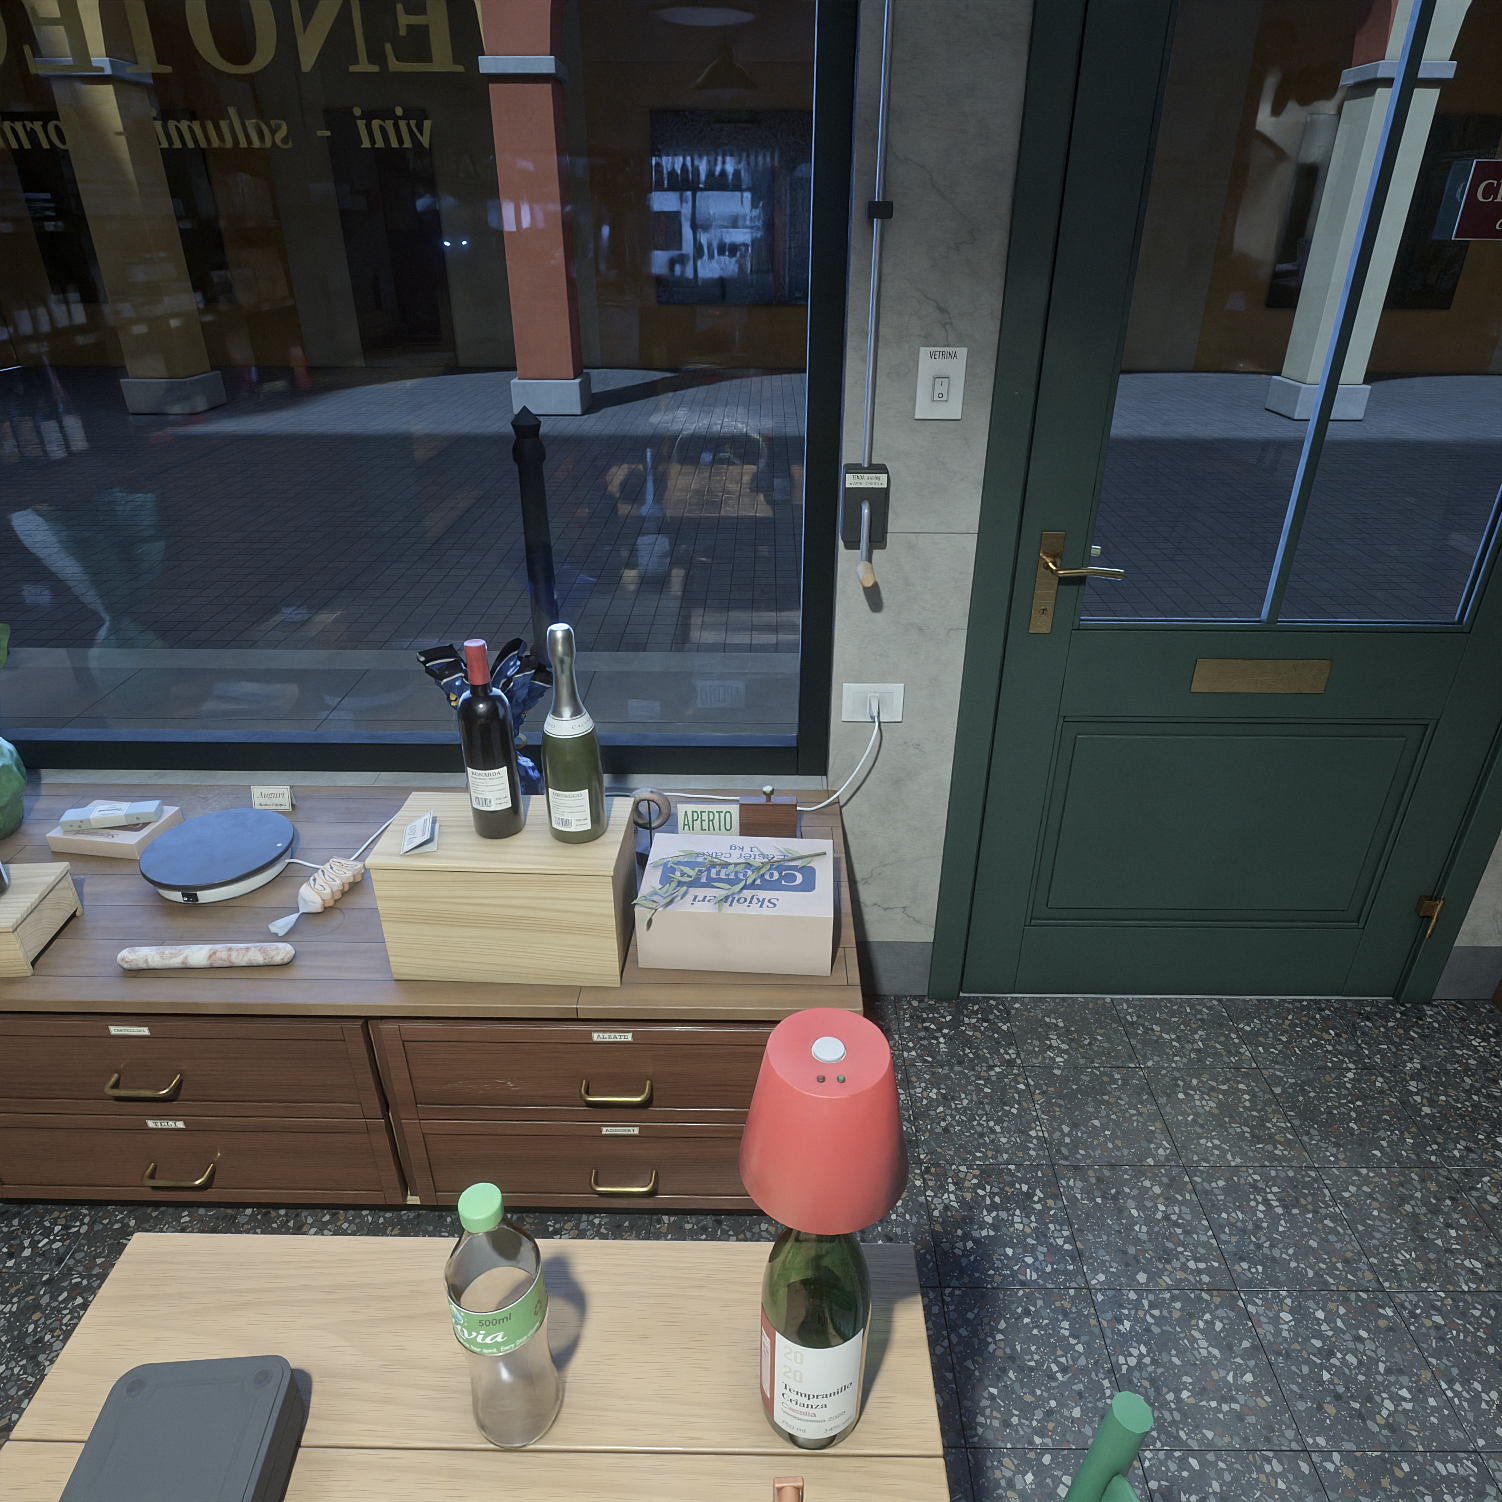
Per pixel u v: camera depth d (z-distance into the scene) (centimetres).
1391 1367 156.2
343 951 159.8
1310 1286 168.2
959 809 205.8
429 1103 160.1
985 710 195.2
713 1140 163.3
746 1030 151.5
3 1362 156.0
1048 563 181.3
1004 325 162.8
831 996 151.0
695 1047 153.8
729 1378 80.7
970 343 165.6
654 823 179.1
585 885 144.0
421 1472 74.5
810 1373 70.8
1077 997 231.0
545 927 147.9
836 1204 60.7
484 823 147.0
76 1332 83.7
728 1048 153.8
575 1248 90.9
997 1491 140.9
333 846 186.3
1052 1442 146.6
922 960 226.5
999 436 171.0
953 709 197.1
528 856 144.8
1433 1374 155.3
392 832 150.3
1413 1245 174.9
